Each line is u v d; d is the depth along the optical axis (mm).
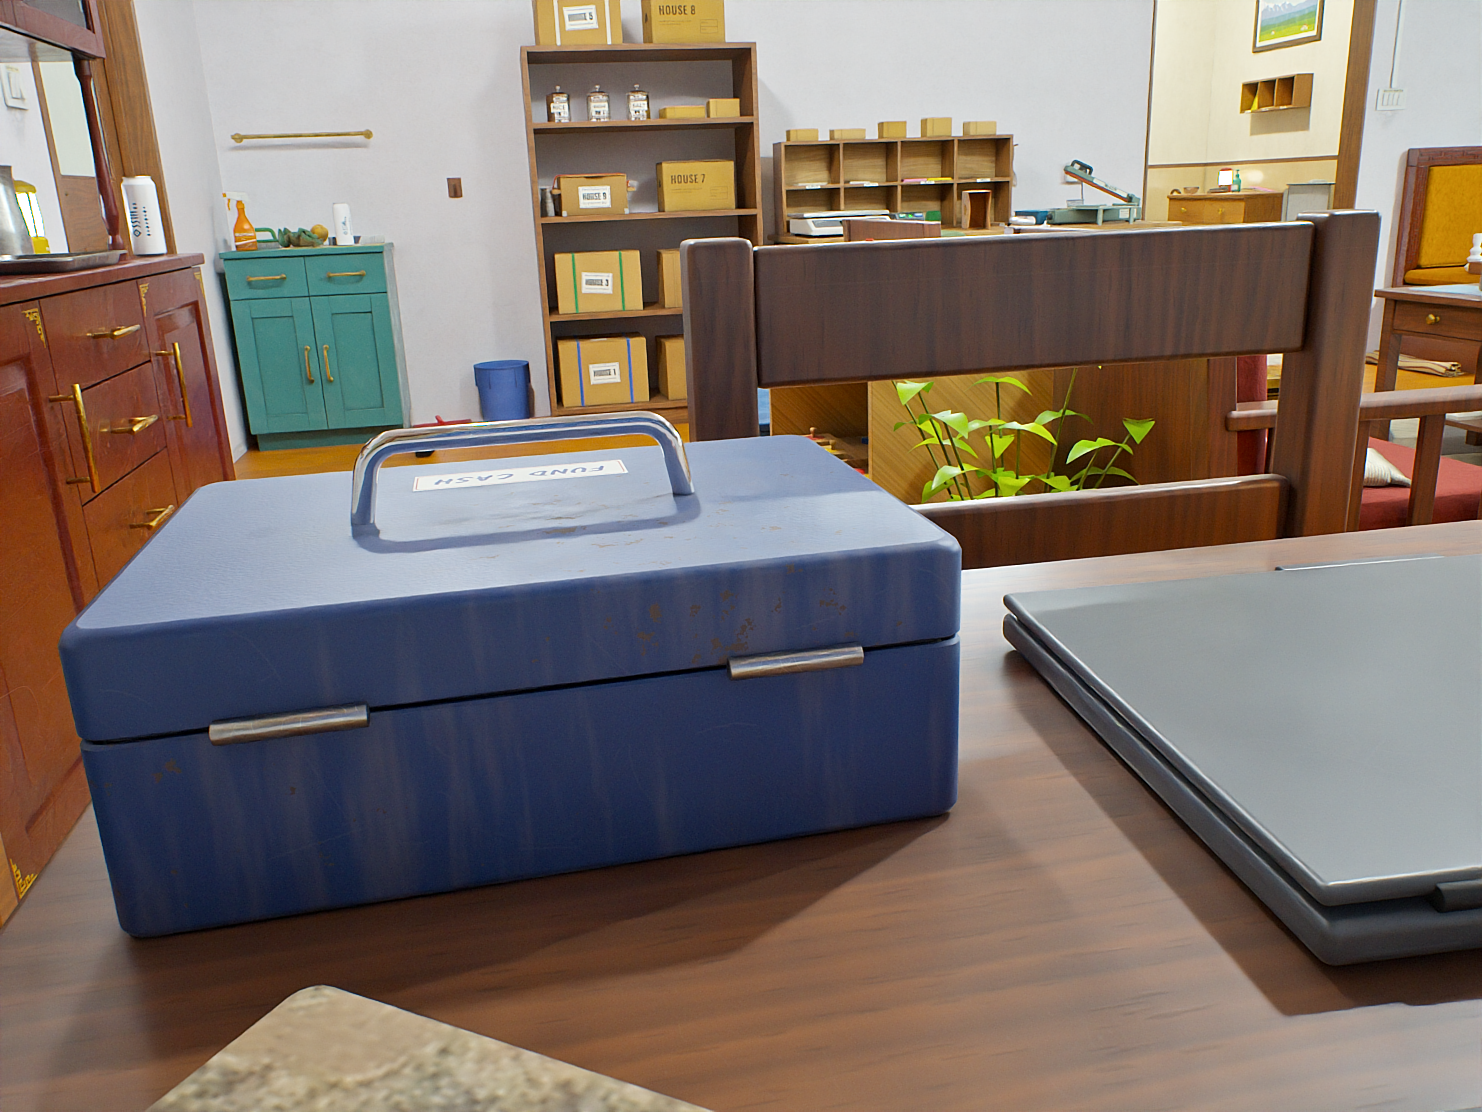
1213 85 8429
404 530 383
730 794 353
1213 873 338
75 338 1905
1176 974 296
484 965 310
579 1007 293
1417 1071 261
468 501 417
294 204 4948
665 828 351
